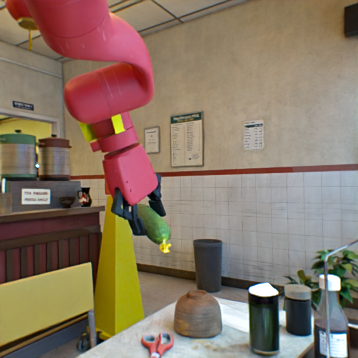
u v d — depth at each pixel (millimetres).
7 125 8037
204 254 3414
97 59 411
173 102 4000
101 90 510
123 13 3678
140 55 454
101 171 4679
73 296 1183
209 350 765
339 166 3032
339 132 3029
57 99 5008
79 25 357
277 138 3327
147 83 503
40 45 4481
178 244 3983
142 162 658
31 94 4657
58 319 1129
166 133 4061
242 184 3530
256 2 3436
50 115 4902
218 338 822
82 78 515
